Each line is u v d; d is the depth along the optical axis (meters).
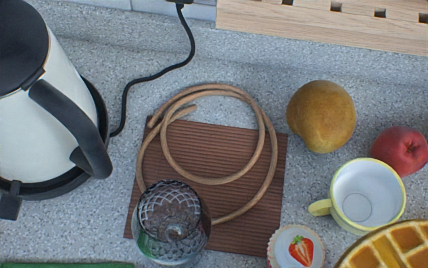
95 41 0.847
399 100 0.822
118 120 0.803
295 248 0.659
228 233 0.739
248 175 0.770
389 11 0.662
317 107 0.735
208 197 0.757
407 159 0.724
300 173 0.777
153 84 0.825
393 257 0.477
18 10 0.605
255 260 0.731
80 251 0.732
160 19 0.784
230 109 0.812
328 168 0.780
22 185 0.739
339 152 0.789
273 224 0.745
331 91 0.747
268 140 0.790
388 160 0.736
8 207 0.710
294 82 0.830
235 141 0.789
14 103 0.592
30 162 0.687
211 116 0.807
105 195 0.761
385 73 0.812
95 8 0.790
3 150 0.660
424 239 0.479
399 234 0.482
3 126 0.617
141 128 0.799
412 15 0.661
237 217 0.748
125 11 0.789
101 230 0.742
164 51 0.844
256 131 0.795
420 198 0.766
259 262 0.730
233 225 0.743
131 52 0.845
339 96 0.746
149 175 0.768
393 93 0.826
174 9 0.778
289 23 0.667
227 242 0.735
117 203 0.757
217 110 0.811
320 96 0.741
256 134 0.793
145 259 0.729
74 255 0.729
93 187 0.765
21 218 0.747
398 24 0.656
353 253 0.473
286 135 0.793
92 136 0.597
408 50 0.681
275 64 0.832
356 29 0.659
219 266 0.727
